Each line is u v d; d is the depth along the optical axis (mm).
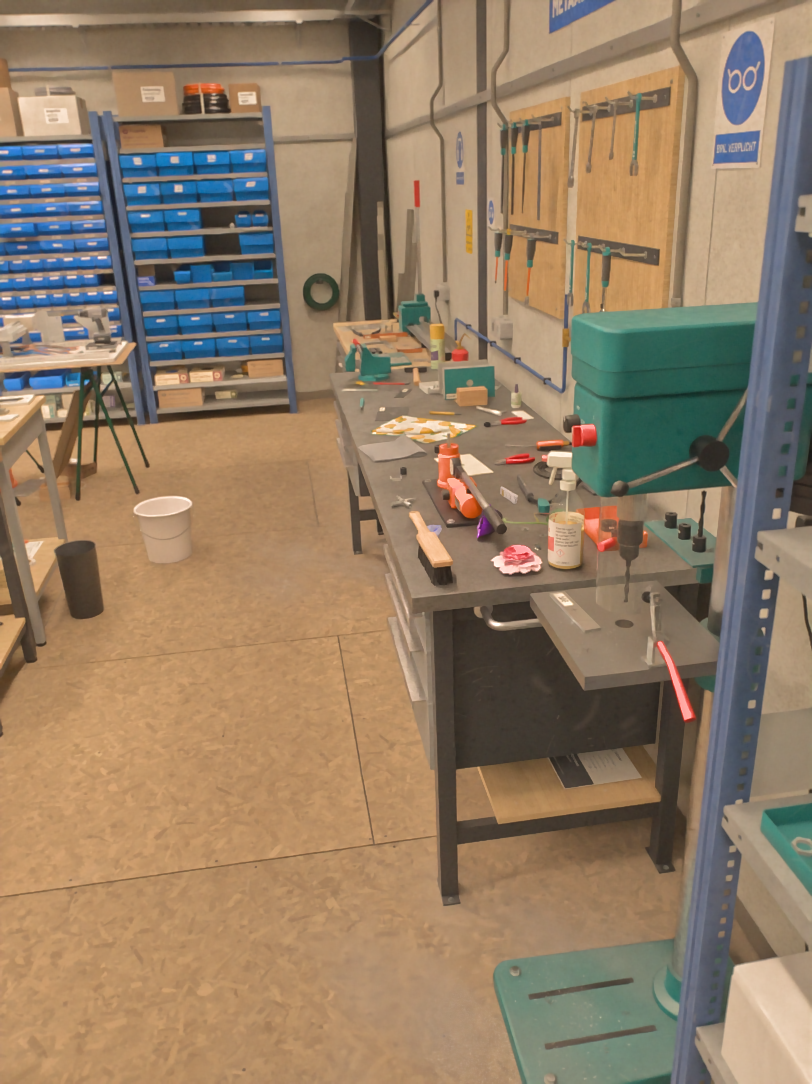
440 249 4966
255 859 2391
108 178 6469
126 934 2169
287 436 6327
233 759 2810
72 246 6233
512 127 3095
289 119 6560
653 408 1297
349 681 3217
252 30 6309
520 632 2030
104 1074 1829
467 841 2188
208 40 6290
